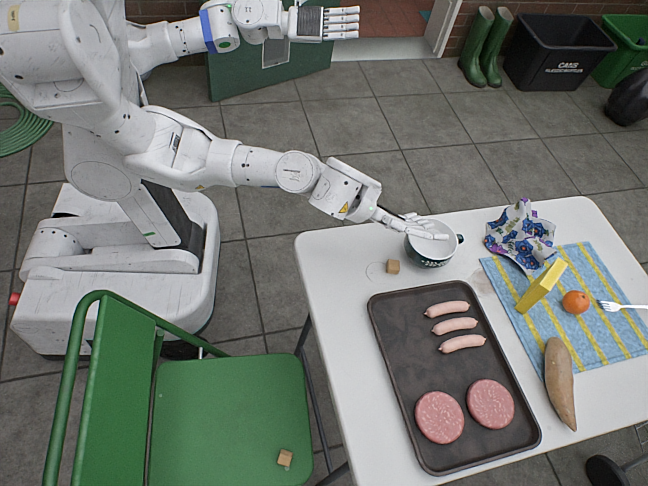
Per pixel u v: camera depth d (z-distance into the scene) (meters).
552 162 2.470
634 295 1.098
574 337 1.001
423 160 2.339
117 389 0.837
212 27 1.041
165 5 2.227
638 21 2.967
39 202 1.879
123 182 0.996
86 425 0.748
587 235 1.193
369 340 0.937
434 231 1.070
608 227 1.221
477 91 2.765
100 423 0.775
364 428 0.834
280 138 2.292
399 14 3.187
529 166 2.425
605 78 2.943
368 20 3.082
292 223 1.991
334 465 1.451
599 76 2.986
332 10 1.061
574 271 1.109
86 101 0.640
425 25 3.146
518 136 2.562
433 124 2.521
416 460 0.814
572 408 0.870
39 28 0.550
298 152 0.801
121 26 0.822
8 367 1.488
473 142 2.477
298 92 2.526
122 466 0.792
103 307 0.870
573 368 0.956
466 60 2.809
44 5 0.554
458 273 1.065
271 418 1.080
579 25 2.853
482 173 2.342
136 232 1.428
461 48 2.907
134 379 0.887
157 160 0.804
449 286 1.029
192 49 1.064
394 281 1.029
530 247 1.082
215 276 1.494
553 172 2.423
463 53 2.823
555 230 1.188
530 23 2.773
